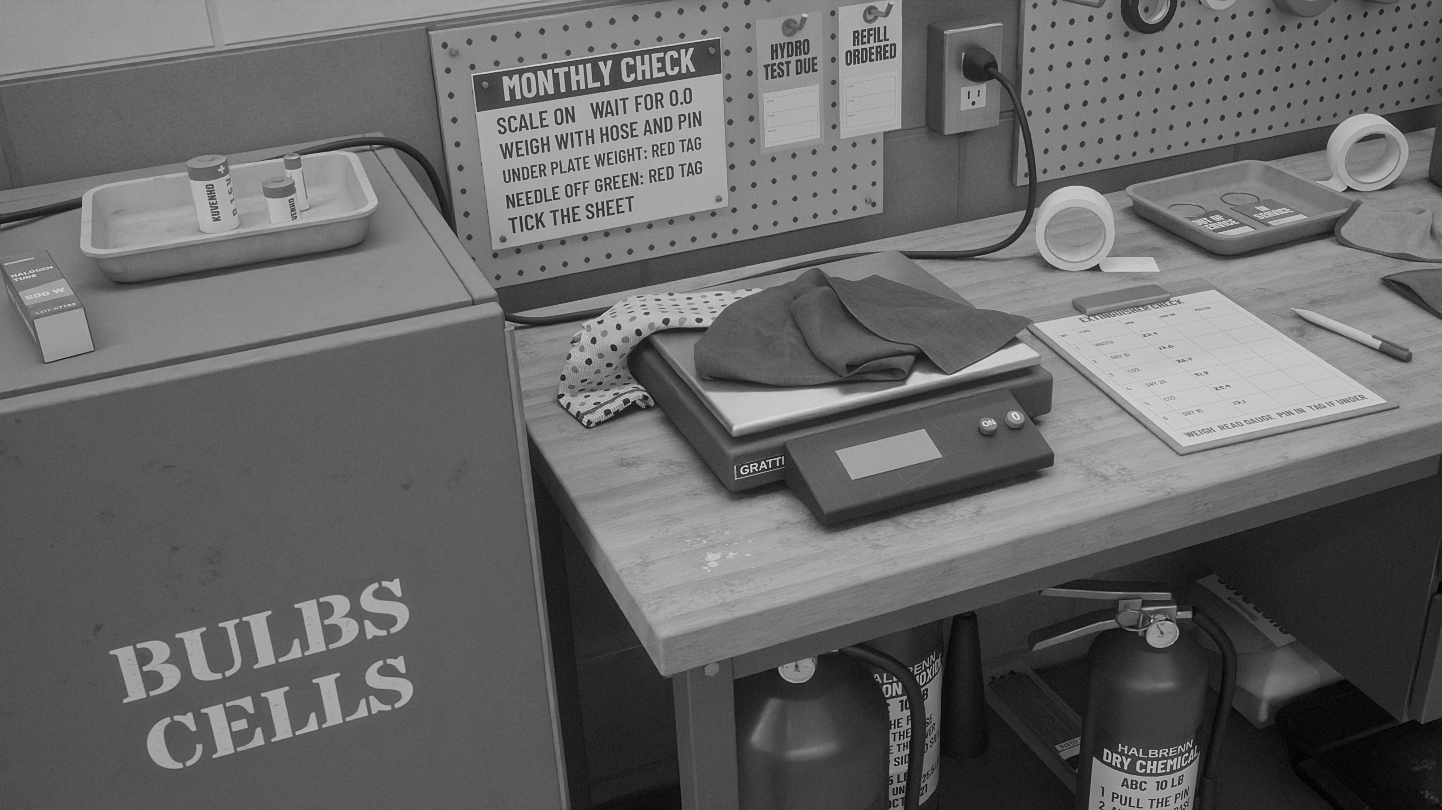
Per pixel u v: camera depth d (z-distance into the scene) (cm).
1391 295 164.2
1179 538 139.4
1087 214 187.8
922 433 134.2
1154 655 162.3
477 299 119.3
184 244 122.6
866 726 148.1
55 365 111.7
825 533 128.5
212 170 129.7
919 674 179.8
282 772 127.9
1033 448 134.2
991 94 178.4
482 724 133.7
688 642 118.3
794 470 131.2
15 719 116.8
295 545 119.6
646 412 148.2
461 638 129.1
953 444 133.7
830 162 177.2
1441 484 152.0
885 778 153.3
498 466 123.5
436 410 119.3
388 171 145.8
